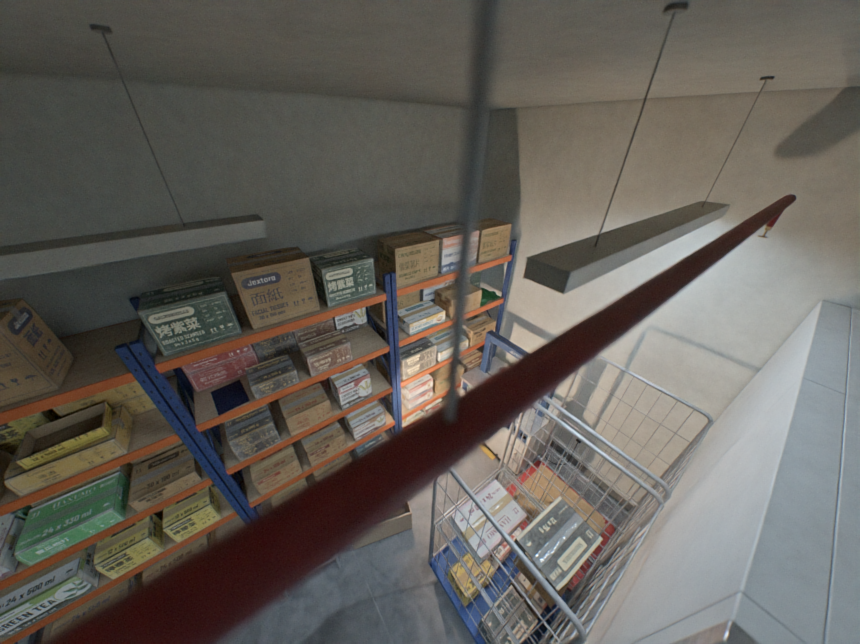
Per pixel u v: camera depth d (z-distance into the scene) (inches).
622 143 73.78
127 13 23.70
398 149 88.10
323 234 86.09
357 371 92.47
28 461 50.05
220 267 73.94
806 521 22.43
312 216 81.91
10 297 54.67
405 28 27.20
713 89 53.44
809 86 47.33
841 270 52.47
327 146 76.19
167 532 72.99
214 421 66.64
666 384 83.06
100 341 60.25
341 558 93.46
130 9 22.96
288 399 85.83
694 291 71.32
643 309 13.53
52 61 38.37
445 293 104.46
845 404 32.85
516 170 100.66
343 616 81.86
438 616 82.13
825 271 54.02
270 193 73.25
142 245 33.53
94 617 4.54
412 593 86.36
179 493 69.69
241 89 61.35
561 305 102.99
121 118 53.24
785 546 21.01
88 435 54.48
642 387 88.86
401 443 7.16
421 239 84.80
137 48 33.29
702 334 72.66
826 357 40.11
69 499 63.42
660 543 44.33
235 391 73.49
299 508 5.87
